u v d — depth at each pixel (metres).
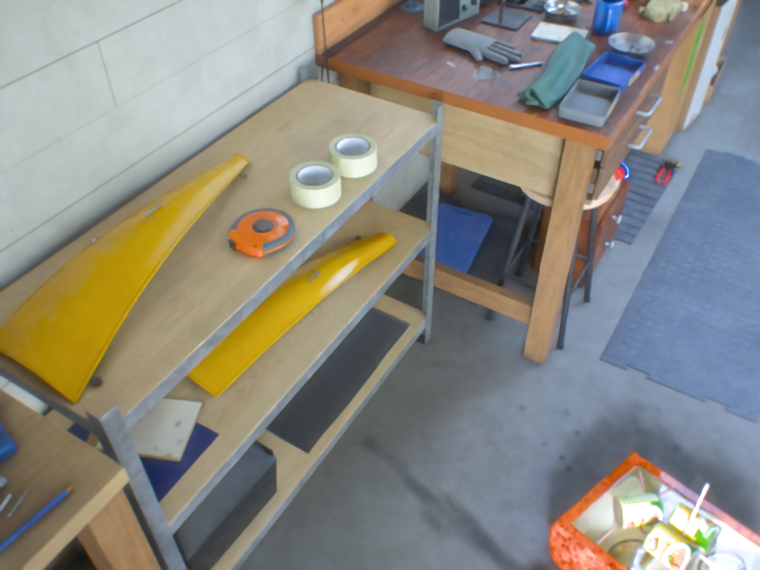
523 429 2.187
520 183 2.047
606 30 2.099
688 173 3.183
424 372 2.351
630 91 1.891
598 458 2.112
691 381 2.316
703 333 2.470
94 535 1.083
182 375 1.276
